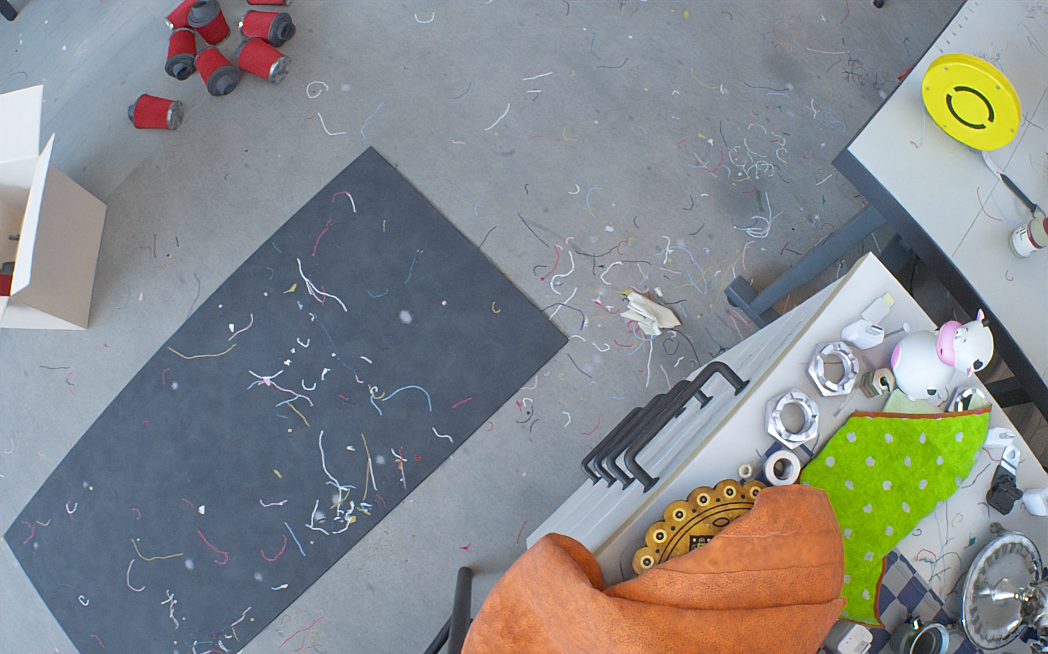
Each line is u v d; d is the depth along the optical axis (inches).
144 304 56.07
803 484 21.57
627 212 56.99
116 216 57.85
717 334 54.87
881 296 23.08
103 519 52.07
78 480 52.75
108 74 61.28
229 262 56.66
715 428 23.22
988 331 17.68
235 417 53.83
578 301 55.55
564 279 55.92
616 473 30.14
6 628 49.80
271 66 57.60
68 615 50.17
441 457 53.08
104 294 56.34
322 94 59.73
